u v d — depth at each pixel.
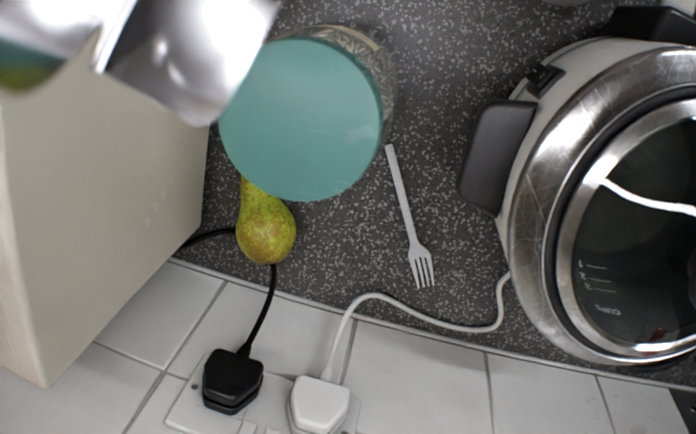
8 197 0.176
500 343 0.470
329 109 0.227
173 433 0.306
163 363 0.366
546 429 0.380
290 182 0.248
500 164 0.264
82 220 0.243
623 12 0.272
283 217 0.408
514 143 0.257
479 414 0.388
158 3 0.090
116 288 0.304
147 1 0.090
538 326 0.273
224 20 0.090
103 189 0.259
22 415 0.272
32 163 0.187
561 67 0.264
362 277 0.463
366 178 0.417
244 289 0.486
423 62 0.364
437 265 0.442
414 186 0.412
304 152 0.239
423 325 0.476
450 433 0.362
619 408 0.416
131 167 0.286
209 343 0.402
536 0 0.323
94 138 0.235
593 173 0.209
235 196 0.449
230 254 0.481
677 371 0.447
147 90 0.094
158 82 0.094
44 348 0.225
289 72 0.222
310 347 0.429
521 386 0.431
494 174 0.268
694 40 0.216
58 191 0.214
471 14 0.339
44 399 0.292
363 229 0.440
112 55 0.093
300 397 0.331
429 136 0.390
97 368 0.338
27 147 0.180
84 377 0.325
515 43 0.342
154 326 0.402
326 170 0.241
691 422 0.400
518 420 0.387
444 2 0.339
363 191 0.423
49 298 0.224
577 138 0.218
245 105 0.234
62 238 0.227
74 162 0.222
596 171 0.208
